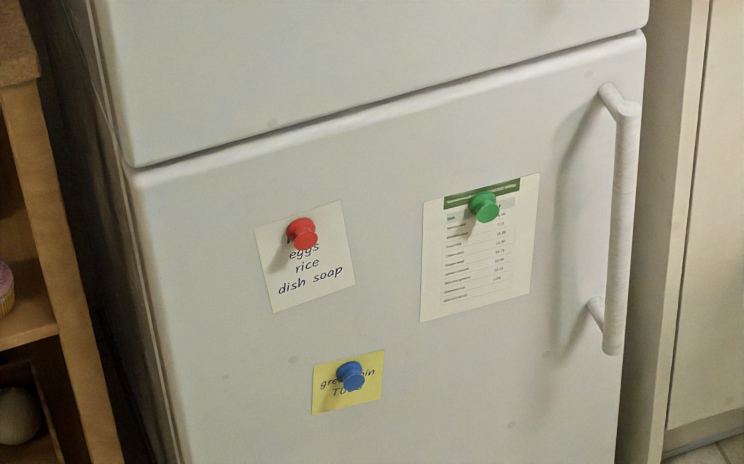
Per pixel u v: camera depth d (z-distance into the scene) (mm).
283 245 1780
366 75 1669
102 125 1768
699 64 1830
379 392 1983
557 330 2018
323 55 1636
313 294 1842
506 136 1785
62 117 2287
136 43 1555
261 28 1591
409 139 1743
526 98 1759
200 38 1575
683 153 1912
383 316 1902
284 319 1853
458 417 2063
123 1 1521
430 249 1856
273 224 1756
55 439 2209
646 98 1951
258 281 1803
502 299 1948
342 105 1684
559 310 1995
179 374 1855
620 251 1864
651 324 2131
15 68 1686
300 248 1765
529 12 1685
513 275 1928
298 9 1591
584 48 1755
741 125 1914
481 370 2019
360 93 1682
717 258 2052
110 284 2288
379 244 1826
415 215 1816
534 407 2099
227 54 1597
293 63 1630
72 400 2338
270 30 1596
